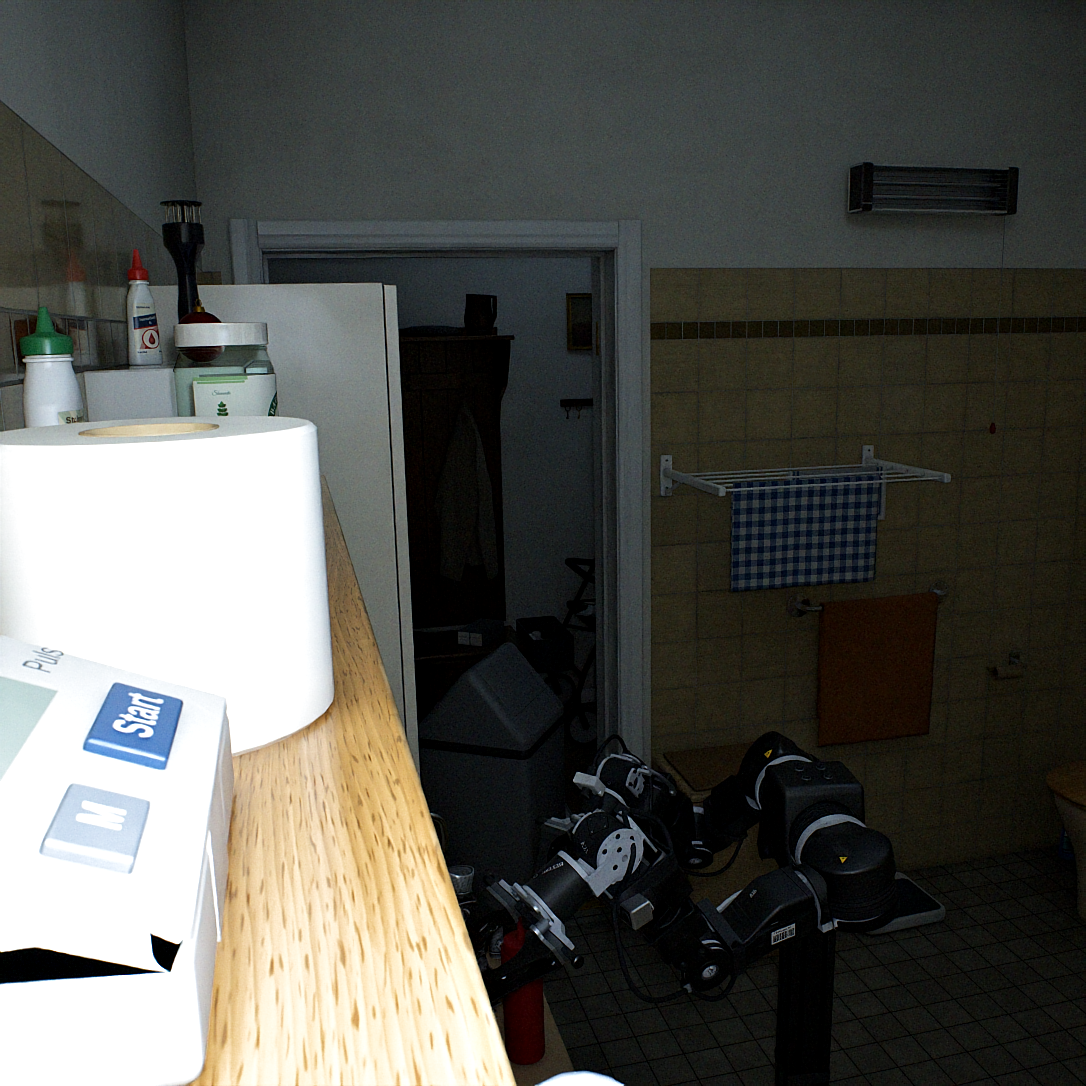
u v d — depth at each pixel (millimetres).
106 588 297
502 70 2732
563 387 4931
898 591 3330
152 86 1748
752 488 2698
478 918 1071
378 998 202
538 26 2732
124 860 183
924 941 3138
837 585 3271
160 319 1400
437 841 266
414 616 4951
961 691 3465
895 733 3343
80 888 174
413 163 2722
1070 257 3255
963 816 3568
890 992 2899
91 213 1084
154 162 1711
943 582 3360
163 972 170
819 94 2954
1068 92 3145
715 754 3136
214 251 2645
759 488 2702
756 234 2988
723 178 2933
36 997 166
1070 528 3448
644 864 1119
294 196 2667
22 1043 167
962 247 3156
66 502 292
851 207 2969
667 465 3044
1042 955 3047
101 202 1151
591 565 5050
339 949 218
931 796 3518
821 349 3105
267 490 316
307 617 338
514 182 2795
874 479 2865
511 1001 1380
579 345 4893
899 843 3523
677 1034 2748
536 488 4994
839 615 3208
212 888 214
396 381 1495
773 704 3297
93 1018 169
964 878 3493
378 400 1492
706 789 2920
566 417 4924
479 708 3083
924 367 3200
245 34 2565
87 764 218
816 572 2875
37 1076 168
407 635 1571
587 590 5157
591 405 4966
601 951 3131
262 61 2587
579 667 5226
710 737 3264
